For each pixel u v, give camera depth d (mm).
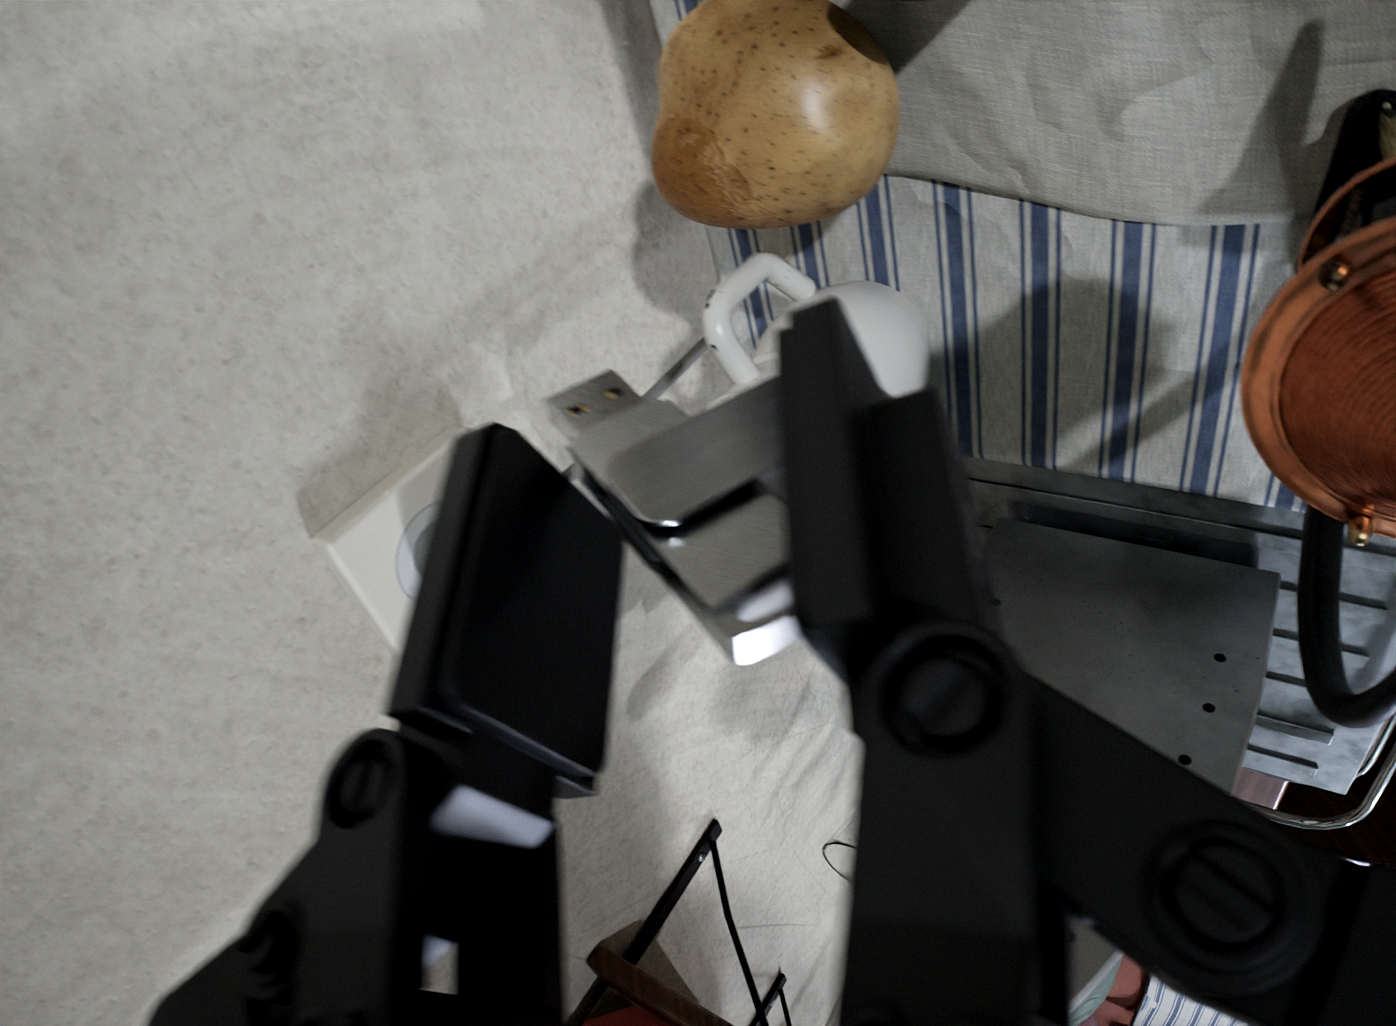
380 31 306
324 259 309
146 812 288
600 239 429
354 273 320
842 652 67
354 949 70
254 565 309
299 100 287
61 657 256
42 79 219
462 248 360
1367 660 310
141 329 260
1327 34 188
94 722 268
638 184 445
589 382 122
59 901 264
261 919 82
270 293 294
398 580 349
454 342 366
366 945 70
